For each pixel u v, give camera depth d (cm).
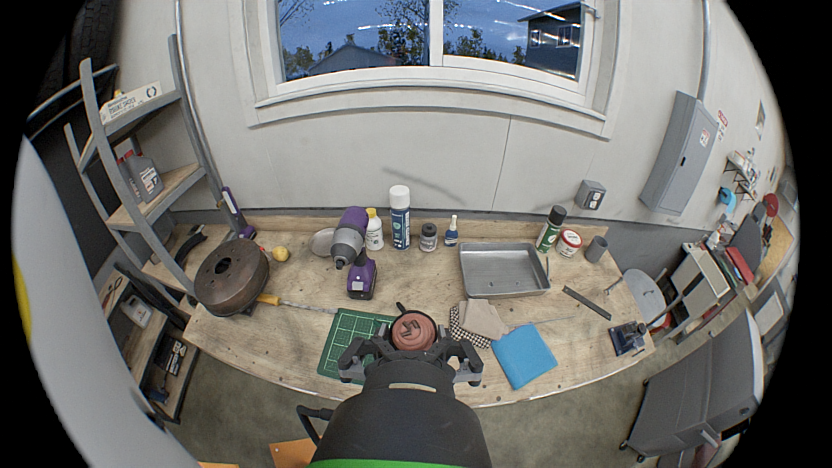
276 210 86.3
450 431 7.3
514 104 52.3
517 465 68.6
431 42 49.2
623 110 44.5
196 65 40.8
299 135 64.2
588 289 63.8
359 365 18.6
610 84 40.4
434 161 68.9
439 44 49.4
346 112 59.3
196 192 80.8
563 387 40.7
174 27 25.8
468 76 54.9
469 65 52.9
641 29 21.4
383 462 5.2
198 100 50.6
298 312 62.5
